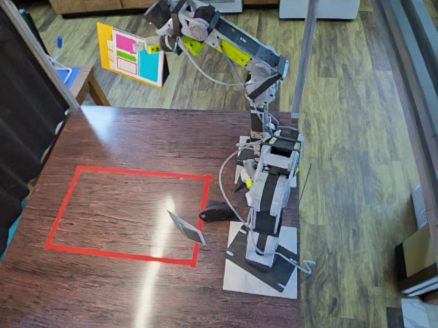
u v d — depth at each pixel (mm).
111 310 940
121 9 3379
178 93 2606
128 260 1021
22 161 1174
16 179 1153
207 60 2796
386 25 260
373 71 2479
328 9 2790
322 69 2556
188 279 965
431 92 190
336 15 2826
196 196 1122
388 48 250
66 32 3369
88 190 1193
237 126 1281
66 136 1365
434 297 1428
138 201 1140
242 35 756
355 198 1903
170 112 1371
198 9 727
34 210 1172
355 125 2205
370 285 1621
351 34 2766
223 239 1021
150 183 1177
